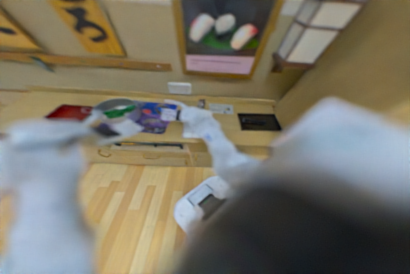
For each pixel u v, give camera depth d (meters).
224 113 0.908
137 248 1.019
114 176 1.365
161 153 0.963
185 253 0.077
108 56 0.702
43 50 0.684
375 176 0.073
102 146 0.888
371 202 0.063
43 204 0.217
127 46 0.651
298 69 0.737
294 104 0.786
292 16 0.522
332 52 0.567
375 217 0.056
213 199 0.639
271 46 0.629
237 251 0.059
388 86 0.379
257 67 0.734
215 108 0.937
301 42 0.490
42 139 0.240
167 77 0.817
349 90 0.483
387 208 0.061
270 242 0.058
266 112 0.945
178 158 1.084
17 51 0.693
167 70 0.756
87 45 0.625
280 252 0.053
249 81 0.825
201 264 0.068
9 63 0.762
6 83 0.909
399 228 0.052
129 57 0.704
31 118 0.773
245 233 0.066
